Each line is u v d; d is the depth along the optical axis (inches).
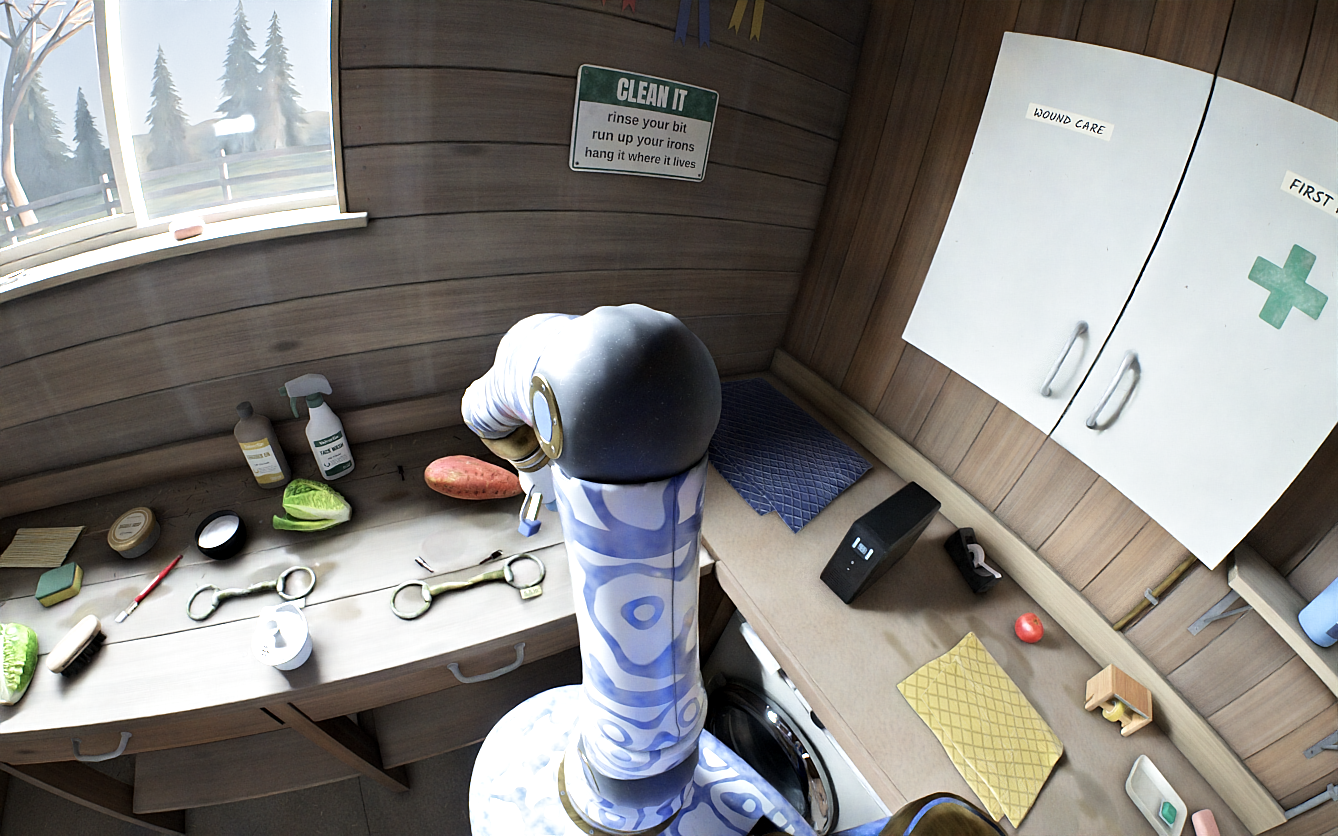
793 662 26.50
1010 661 26.92
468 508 33.17
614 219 37.58
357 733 31.76
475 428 18.80
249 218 25.31
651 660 9.54
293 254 26.09
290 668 19.35
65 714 11.58
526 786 16.96
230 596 22.00
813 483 40.98
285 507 26.65
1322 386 8.93
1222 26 10.28
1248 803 11.85
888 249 41.45
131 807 20.20
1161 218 15.27
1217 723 16.48
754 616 29.50
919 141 34.92
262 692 18.36
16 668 10.52
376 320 32.40
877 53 35.17
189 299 23.11
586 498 8.04
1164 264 15.81
